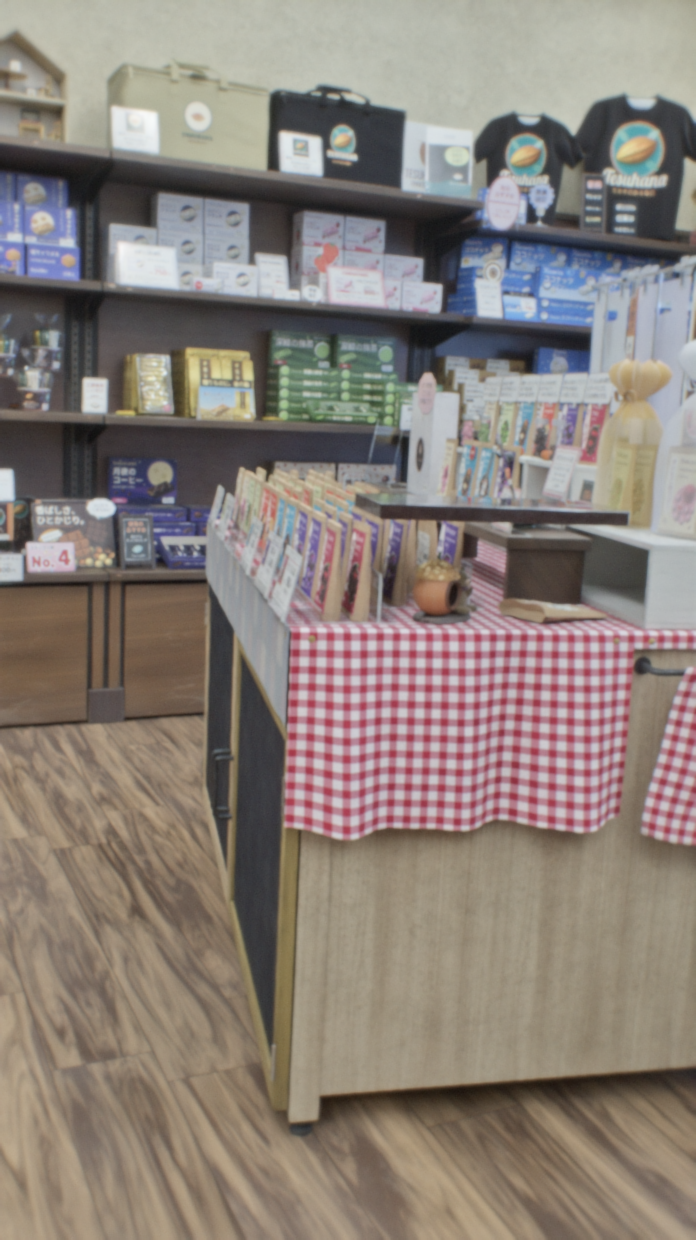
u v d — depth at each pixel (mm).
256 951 1757
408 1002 1545
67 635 3349
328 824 1415
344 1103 1629
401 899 1514
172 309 3690
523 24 4031
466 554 2162
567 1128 1598
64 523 3413
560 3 4075
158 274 3394
